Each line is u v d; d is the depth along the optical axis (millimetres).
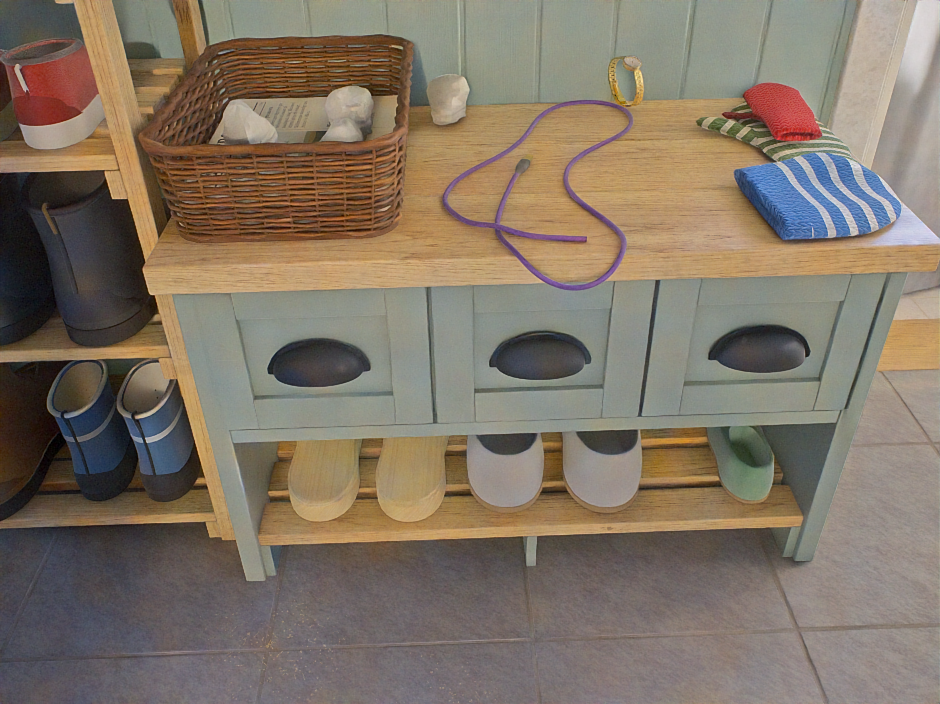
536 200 852
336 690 918
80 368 1066
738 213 822
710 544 1077
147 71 996
